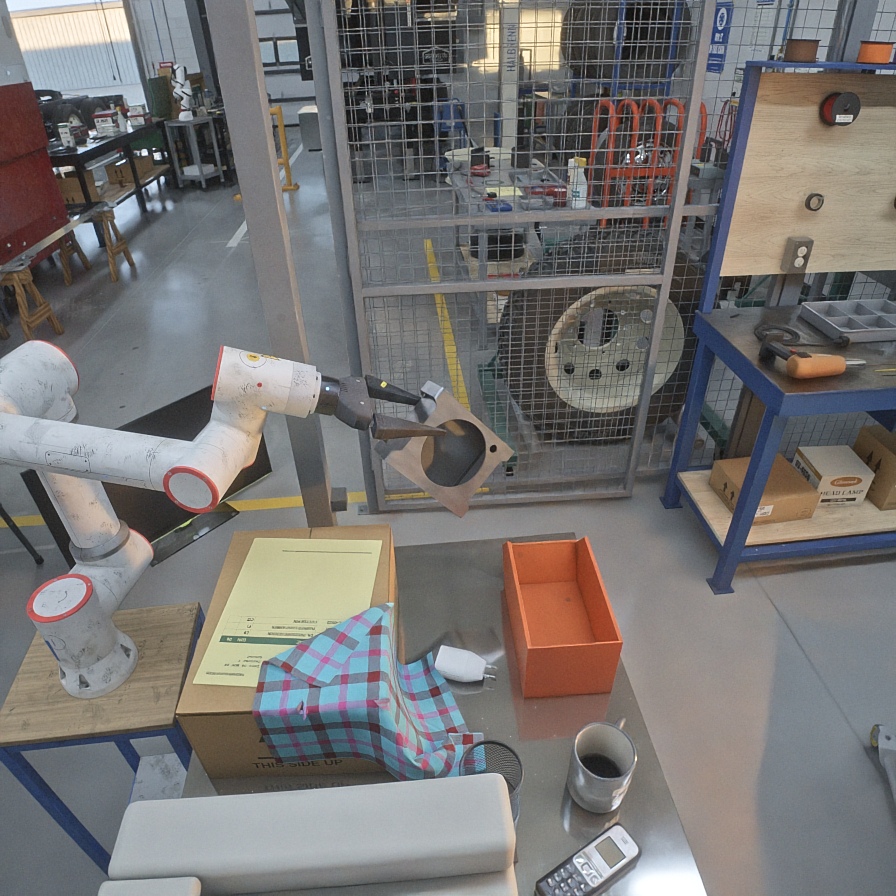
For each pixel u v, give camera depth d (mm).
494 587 1136
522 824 791
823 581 2336
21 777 1150
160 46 13395
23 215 5423
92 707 1139
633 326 3034
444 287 2135
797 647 2093
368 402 913
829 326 2061
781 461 2455
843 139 1942
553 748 877
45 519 2179
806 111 1885
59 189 6059
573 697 944
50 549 2624
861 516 2342
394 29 7814
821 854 1548
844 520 2327
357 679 787
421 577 1163
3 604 2365
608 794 762
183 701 769
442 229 6538
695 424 2485
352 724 776
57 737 1091
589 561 1039
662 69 6183
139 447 830
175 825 559
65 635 1075
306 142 8477
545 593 1115
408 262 5655
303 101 14303
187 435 2530
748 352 1991
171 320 4717
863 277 4085
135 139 7402
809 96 1860
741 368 2005
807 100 1866
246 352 860
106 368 4070
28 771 1156
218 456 835
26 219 5468
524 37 13943
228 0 716
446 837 547
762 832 1605
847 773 1721
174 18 13124
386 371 3886
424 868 551
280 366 865
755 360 1943
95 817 1690
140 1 12881
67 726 1106
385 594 909
